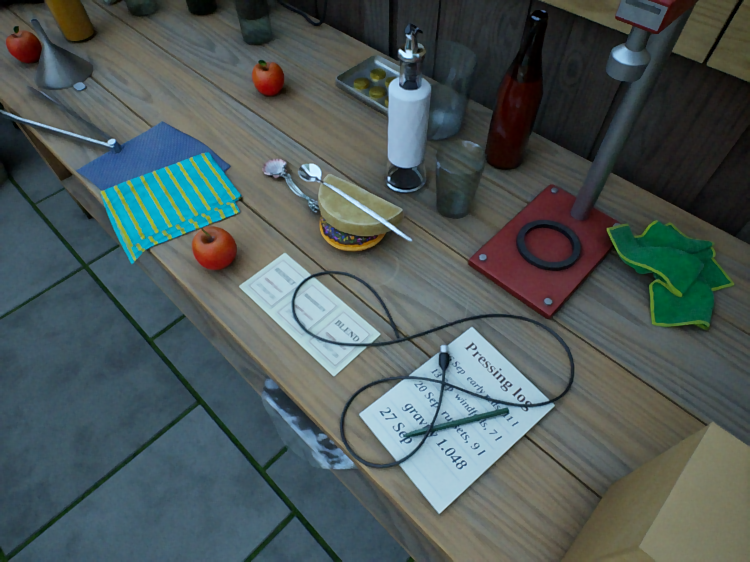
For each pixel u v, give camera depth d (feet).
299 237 2.466
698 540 1.078
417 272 2.335
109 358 5.190
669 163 2.782
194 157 2.763
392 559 4.093
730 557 1.059
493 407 1.925
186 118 3.032
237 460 4.568
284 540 4.183
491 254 2.336
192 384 5.016
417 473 1.782
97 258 5.994
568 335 2.133
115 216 2.541
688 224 2.502
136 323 5.456
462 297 2.251
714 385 1.994
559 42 2.835
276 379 2.031
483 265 2.298
